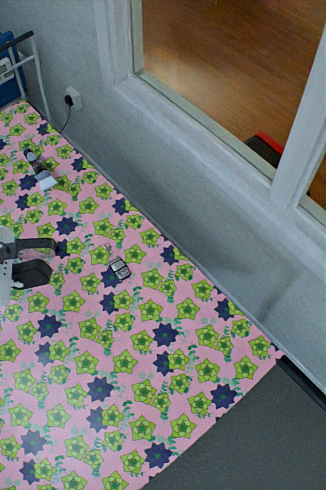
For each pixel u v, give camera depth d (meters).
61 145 1.486
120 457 0.999
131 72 1.608
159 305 1.202
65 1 1.542
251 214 1.441
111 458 0.997
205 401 1.072
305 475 1.741
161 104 1.559
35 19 1.861
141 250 1.286
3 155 1.466
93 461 0.992
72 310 1.192
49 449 1.004
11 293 1.213
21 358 1.121
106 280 1.238
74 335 1.156
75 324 1.172
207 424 1.042
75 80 1.946
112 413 1.055
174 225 2.079
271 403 1.919
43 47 1.996
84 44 1.654
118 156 2.105
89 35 1.576
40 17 1.806
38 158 1.458
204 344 1.147
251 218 1.494
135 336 1.157
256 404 1.918
